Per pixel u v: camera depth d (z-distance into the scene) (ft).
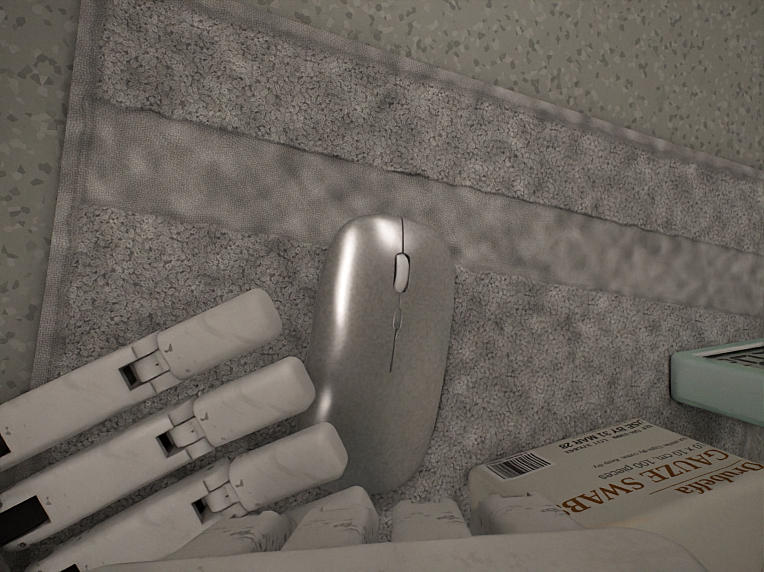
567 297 0.899
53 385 0.464
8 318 0.628
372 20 0.759
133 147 0.650
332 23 0.739
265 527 0.383
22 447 0.458
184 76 0.665
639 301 0.956
